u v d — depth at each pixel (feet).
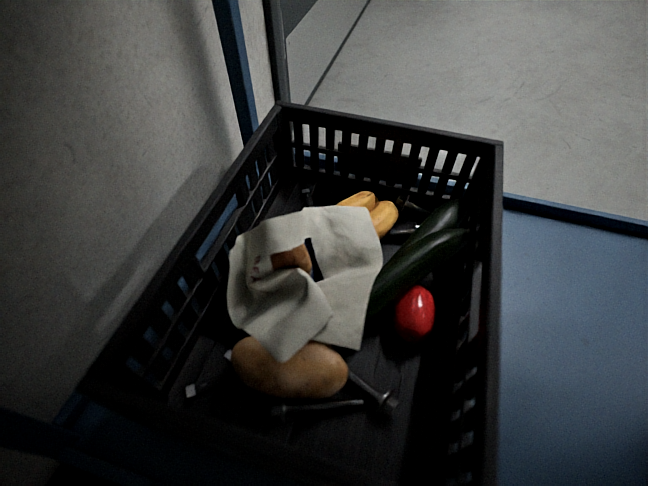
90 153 1.198
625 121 3.226
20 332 1.110
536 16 4.573
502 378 1.341
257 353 1.124
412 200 1.811
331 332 1.188
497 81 3.618
